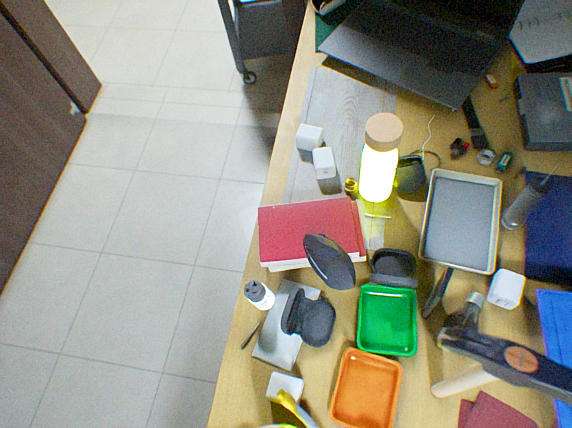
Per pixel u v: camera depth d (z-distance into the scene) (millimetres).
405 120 914
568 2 988
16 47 1600
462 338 400
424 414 654
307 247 714
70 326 1571
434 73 929
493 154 833
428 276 751
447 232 782
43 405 1451
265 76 2051
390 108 932
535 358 365
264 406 682
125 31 2313
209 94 2035
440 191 823
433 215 801
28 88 1673
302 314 725
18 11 1614
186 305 1560
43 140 1777
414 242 784
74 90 1950
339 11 1091
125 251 1691
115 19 2369
